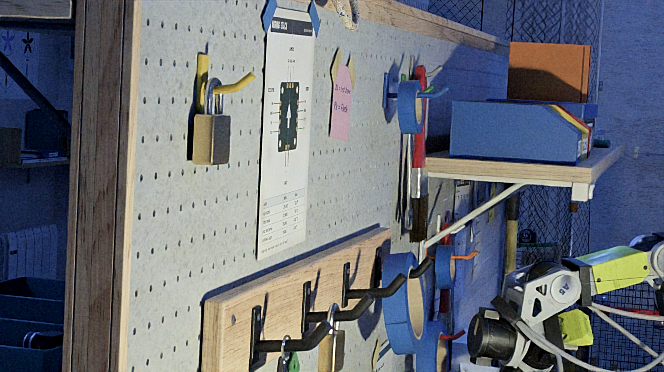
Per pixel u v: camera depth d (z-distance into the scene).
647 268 1.743
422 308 1.530
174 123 0.920
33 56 6.221
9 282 1.170
